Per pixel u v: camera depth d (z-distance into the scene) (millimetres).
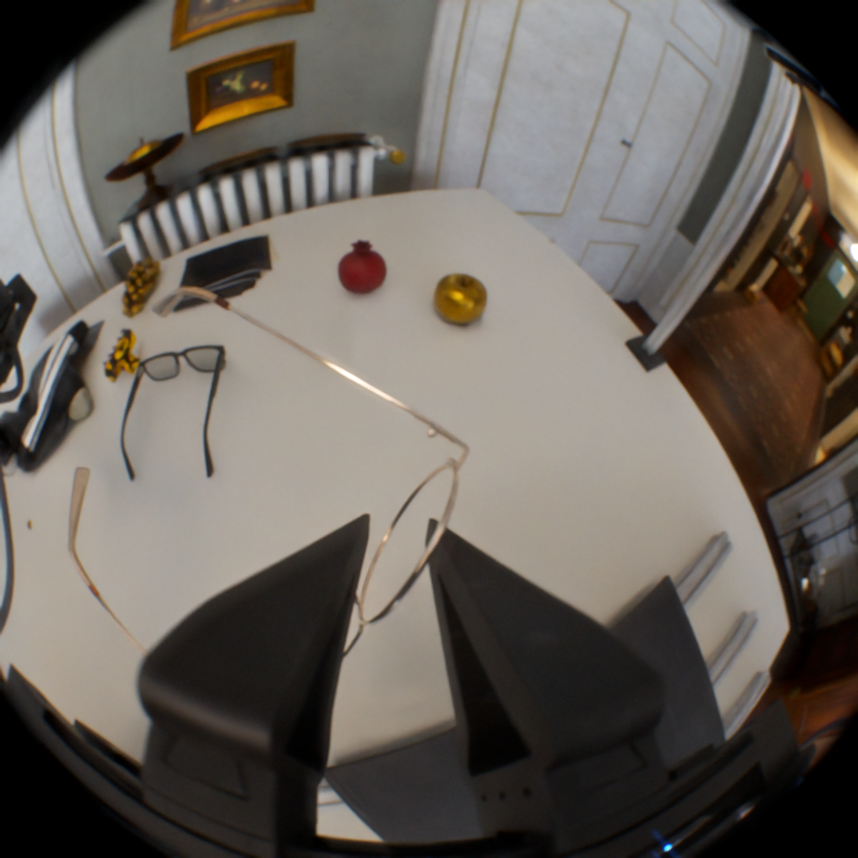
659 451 383
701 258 1443
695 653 220
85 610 179
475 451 353
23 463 204
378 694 224
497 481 339
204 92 332
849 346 2427
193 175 540
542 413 387
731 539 328
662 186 1173
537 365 423
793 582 1069
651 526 330
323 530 294
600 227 1356
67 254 413
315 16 271
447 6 314
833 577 705
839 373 2369
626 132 846
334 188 688
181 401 335
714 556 284
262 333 398
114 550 232
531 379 410
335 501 309
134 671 169
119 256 572
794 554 928
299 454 327
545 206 1161
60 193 242
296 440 334
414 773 160
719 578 299
